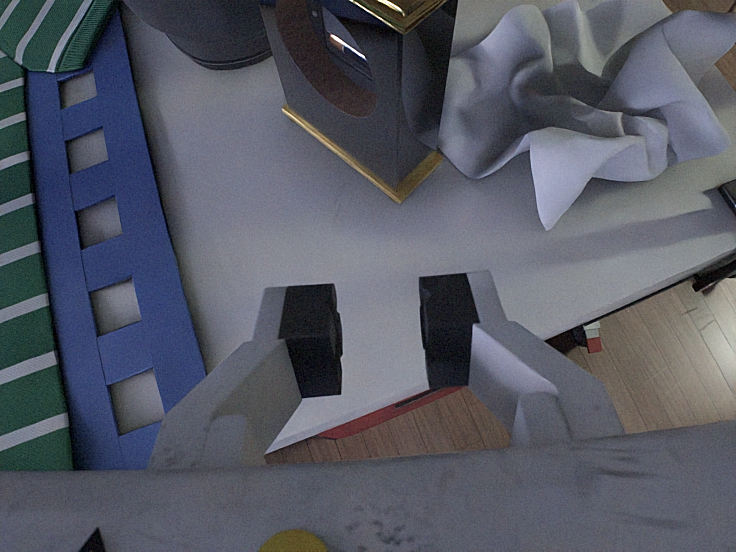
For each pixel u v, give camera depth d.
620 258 0.343
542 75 0.366
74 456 0.296
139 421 0.309
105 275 0.338
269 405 0.088
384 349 0.324
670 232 0.350
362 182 0.366
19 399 0.304
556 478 0.054
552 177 0.305
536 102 0.347
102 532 0.051
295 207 0.360
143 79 0.404
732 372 1.040
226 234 0.353
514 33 0.369
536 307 0.332
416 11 0.203
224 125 0.385
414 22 0.205
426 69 0.252
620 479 0.053
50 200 0.359
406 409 0.786
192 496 0.055
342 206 0.359
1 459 0.288
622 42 0.397
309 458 0.997
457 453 0.059
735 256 0.993
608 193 0.361
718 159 0.371
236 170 0.371
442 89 0.285
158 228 0.349
